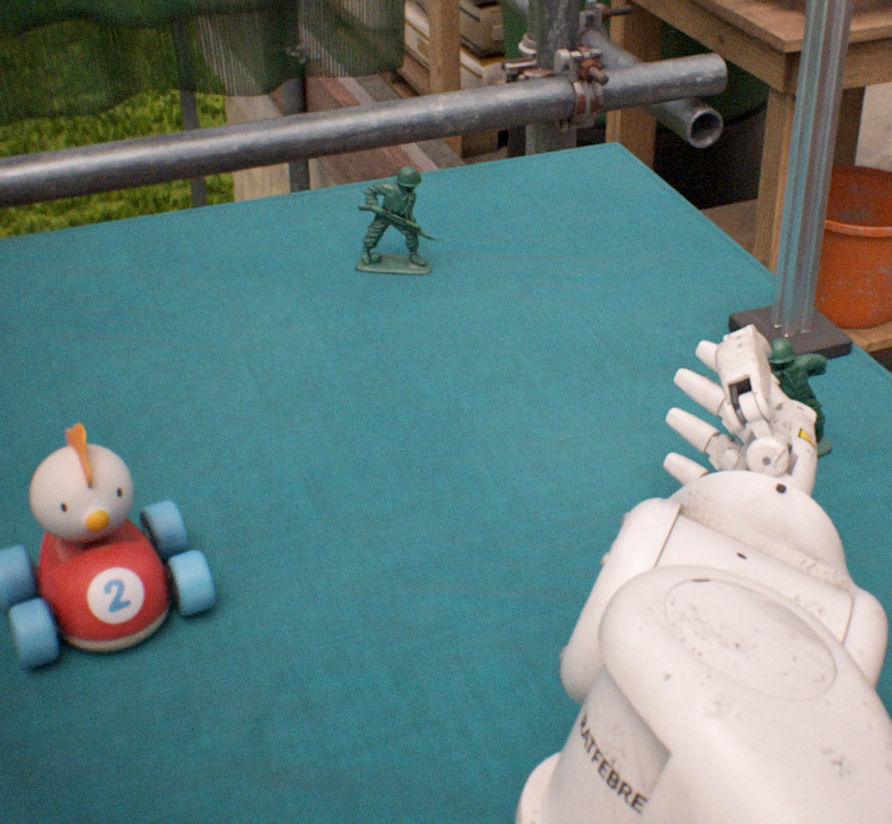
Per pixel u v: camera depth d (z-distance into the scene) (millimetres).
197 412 838
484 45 3054
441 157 2758
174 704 636
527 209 1090
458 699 643
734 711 375
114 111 9583
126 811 583
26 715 628
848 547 745
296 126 1409
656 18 2194
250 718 630
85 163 1327
